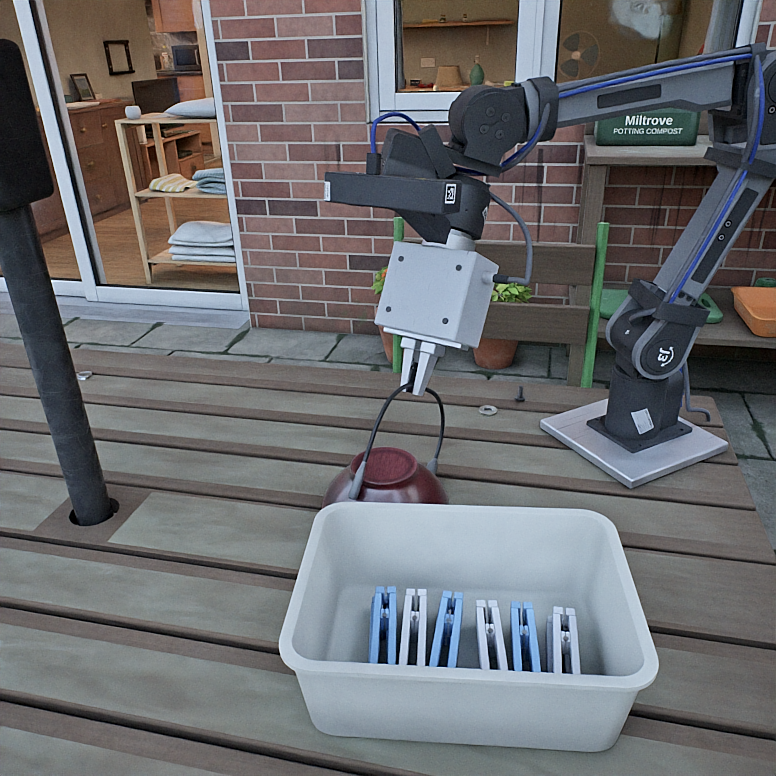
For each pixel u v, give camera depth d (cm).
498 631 54.1
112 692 54.0
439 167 64.3
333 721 48.6
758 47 62.6
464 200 65.8
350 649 56.8
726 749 48.3
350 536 61.0
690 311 72.8
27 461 84.6
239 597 62.9
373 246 283.5
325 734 50.2
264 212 287.6
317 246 289.2
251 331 311.2
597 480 77.7
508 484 78.4
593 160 201.2
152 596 63.3
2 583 65.4
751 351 268.0
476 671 44.1
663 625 58.5
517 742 48.0
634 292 78.8
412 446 85.2
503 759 48.1
